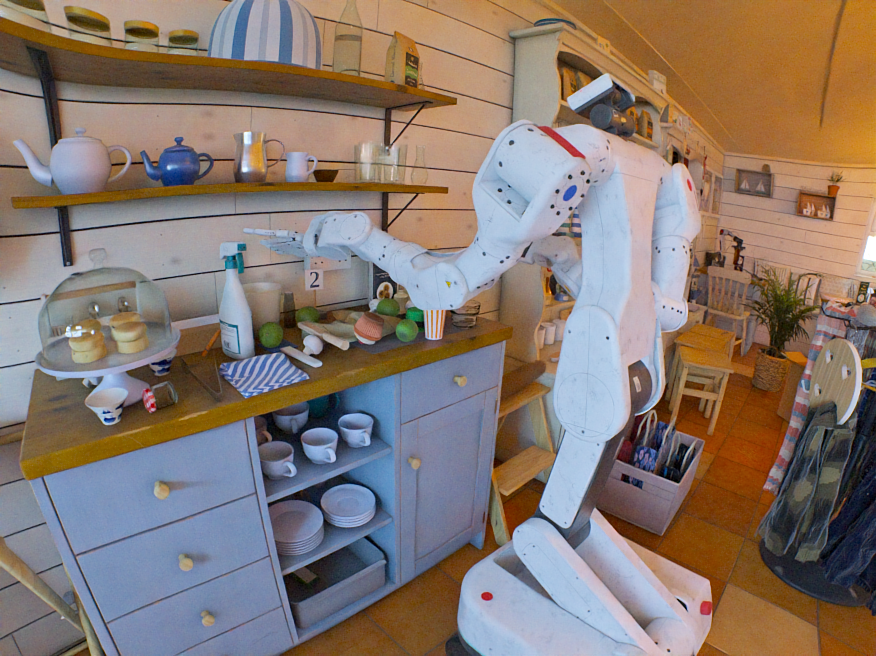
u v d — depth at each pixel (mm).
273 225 1237
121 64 679
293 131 1197
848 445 1121
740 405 2906
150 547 728
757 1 1416
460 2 1467
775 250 4465
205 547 820
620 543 1010
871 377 1312
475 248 767
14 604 898
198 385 848
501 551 1147
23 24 557
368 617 1299
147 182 951
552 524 997
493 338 1302
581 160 615
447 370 1231
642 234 791
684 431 2557
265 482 974
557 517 983
